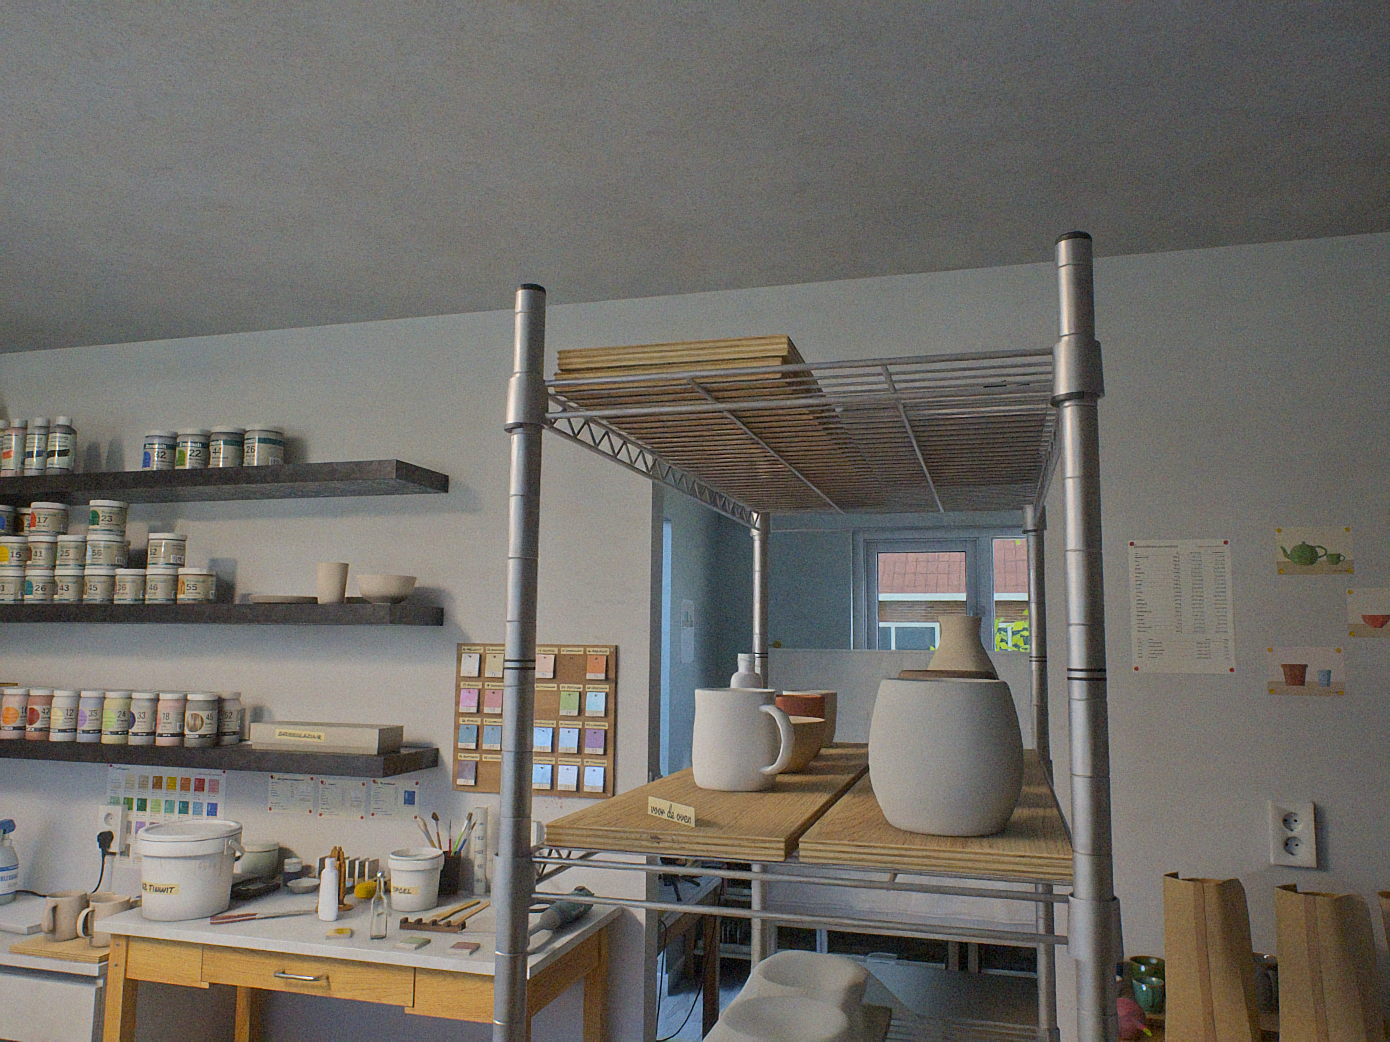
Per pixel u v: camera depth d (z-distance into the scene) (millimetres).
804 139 1873
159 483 2795
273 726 2671
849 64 1629
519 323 845
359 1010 2744
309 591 2929
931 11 1491
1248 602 2257
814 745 1182
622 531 2684
